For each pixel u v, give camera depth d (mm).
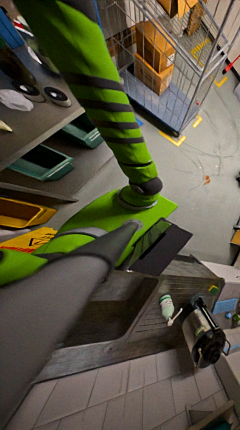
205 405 593
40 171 915
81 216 486
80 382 536
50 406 455
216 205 2104
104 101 223
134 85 1260
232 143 2260
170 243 377
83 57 181
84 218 491
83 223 490
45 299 60
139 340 755
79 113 603
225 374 715
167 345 813
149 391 578
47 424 419
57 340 53
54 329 54
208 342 653
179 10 731
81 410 468
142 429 470
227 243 2276
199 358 621
